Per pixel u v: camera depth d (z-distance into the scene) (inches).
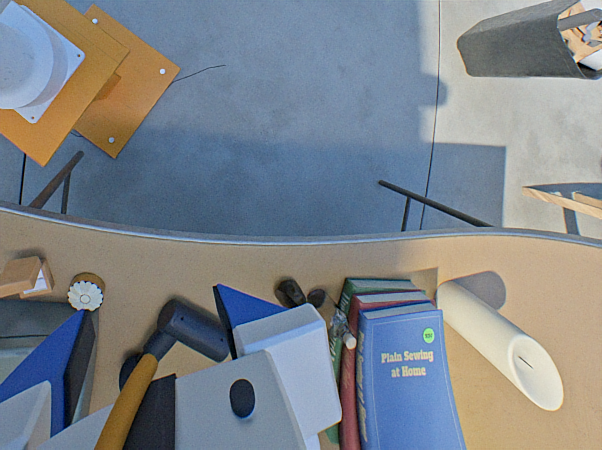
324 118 49.97
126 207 42.79
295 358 3.05
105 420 2.37
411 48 55.03
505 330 15.58
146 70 45.60
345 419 14.68
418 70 54.71
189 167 45.24
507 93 58.95
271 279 17.04
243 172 46.51
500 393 18.64
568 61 38.33
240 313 3.81
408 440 13.94
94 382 14.40
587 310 20.84
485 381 18.57
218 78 47.81
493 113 57.39
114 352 14.79
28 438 2.58
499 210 54.60
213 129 46.63
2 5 8.56
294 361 3.05
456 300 17.61
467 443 17.76
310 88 50.22
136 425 2.23
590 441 19.27
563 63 39.05
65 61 16.87
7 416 2.72
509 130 57.77
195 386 2.49
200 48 47.94
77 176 42.18
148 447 2.08
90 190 42.23
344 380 15.05
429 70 55.24
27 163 41.07
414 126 53.02
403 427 13.97
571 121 61.74
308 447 14.70
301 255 17.57
